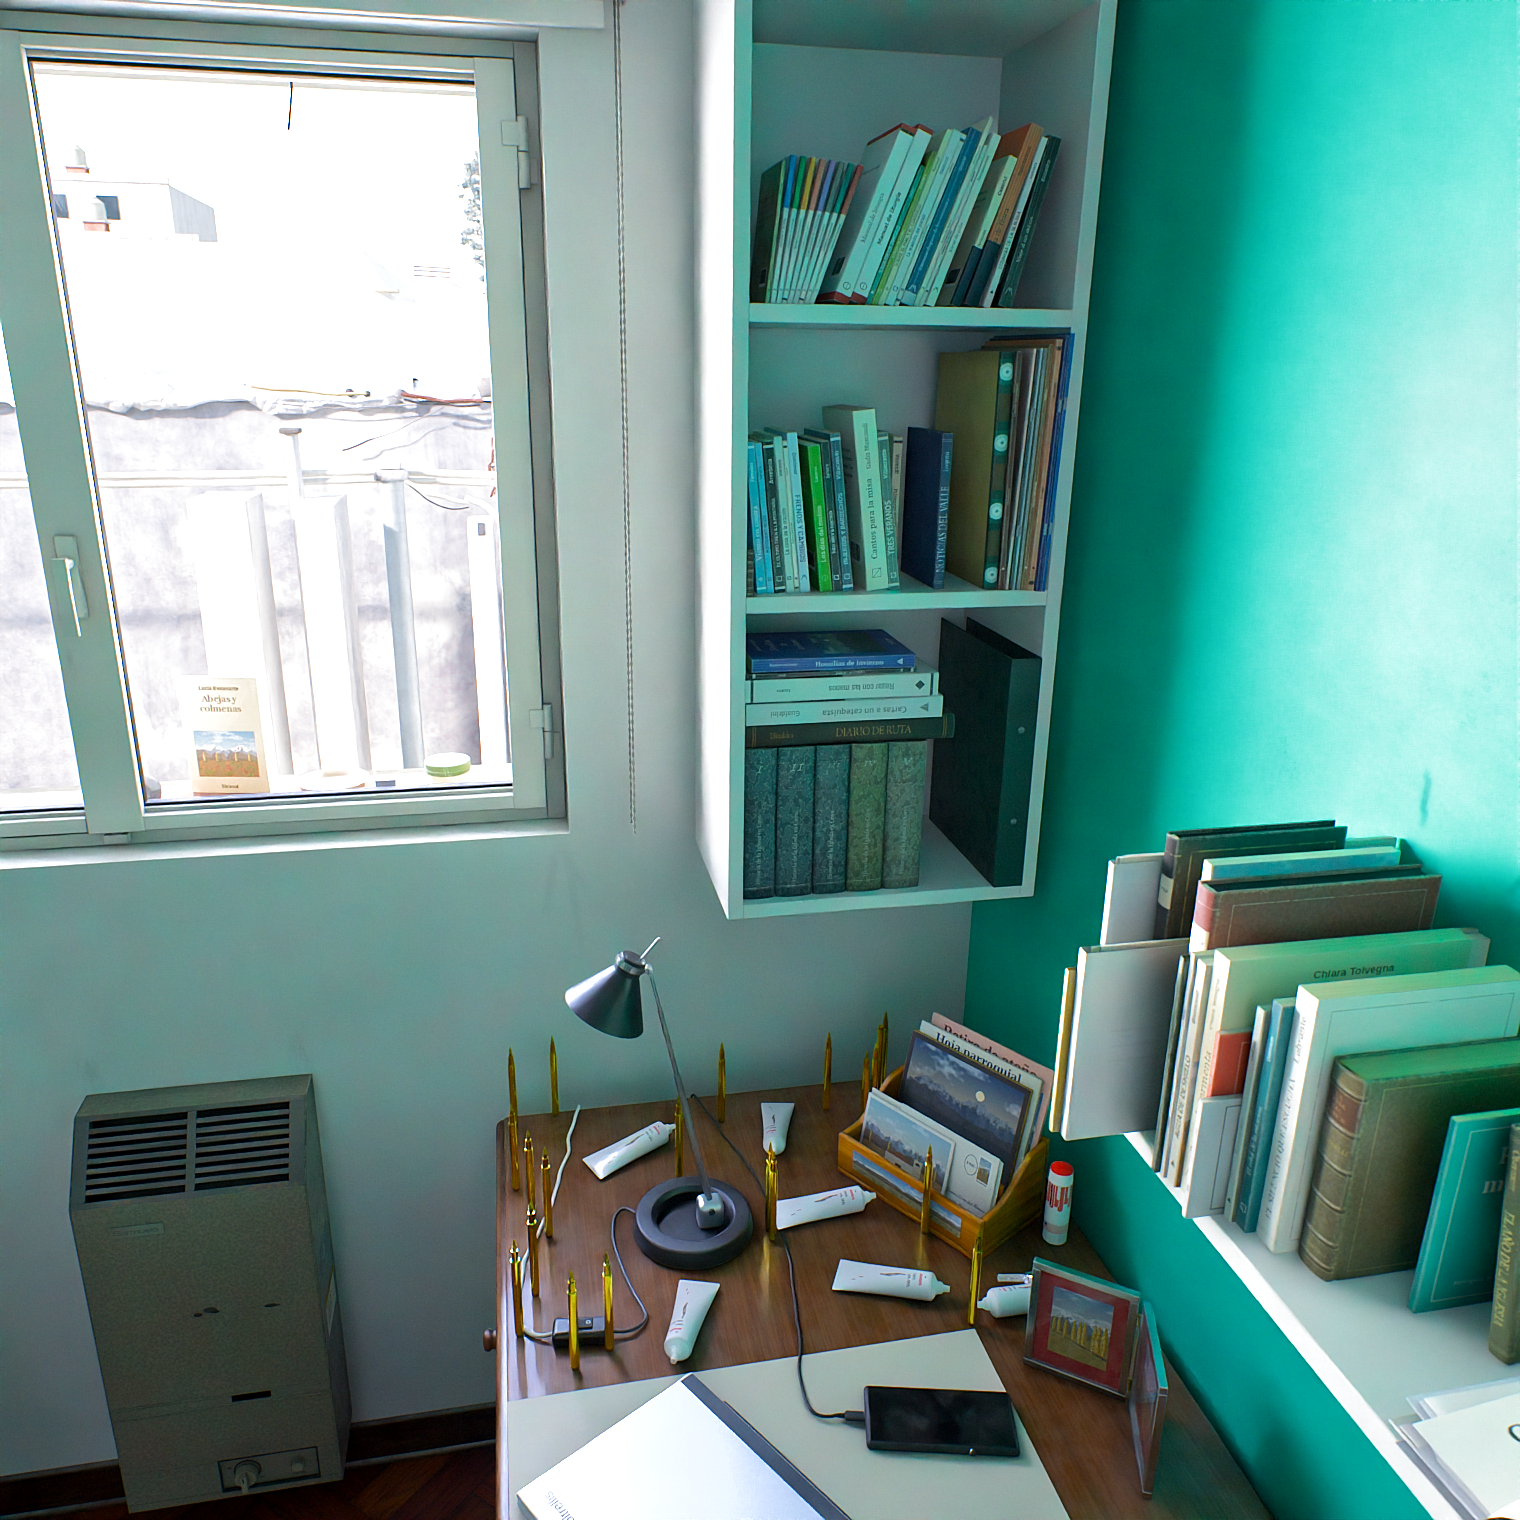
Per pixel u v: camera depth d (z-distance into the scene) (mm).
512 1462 1223
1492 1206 782
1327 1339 777
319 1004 1791
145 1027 1749
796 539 1450
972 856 1696
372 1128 1872
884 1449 1237
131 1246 1705
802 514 1442
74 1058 1742
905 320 1374
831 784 1553
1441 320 925
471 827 1802
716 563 1514
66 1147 1782
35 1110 1755
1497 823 897
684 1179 1613
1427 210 934
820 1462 1227
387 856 1740
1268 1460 1226
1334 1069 801
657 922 1859
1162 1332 1424
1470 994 812
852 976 1958
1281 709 1143
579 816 1779
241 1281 1757
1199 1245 1334
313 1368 1828
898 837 1596
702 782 1723
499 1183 1655
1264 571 1158
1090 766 1530
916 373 1670
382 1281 1962
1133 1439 1258
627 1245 1528
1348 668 1048
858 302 1385
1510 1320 751
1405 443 969
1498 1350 760
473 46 1499
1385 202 977
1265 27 1115
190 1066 1781
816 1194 1592
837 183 1341
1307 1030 801
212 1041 1776
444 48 1494
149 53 1428
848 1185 1644
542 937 1828
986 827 1639
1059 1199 1515
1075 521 1536
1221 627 1233
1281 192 1104
